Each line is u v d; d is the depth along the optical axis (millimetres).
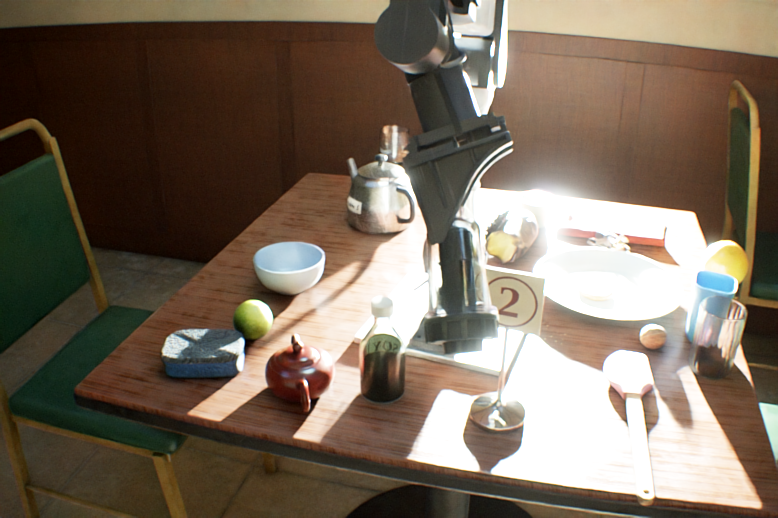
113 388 868
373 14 2238
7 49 2663
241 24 2360
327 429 808
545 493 725
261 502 1648
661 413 829
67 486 1656
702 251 1262
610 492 709
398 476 768
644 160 2200
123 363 921
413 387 886
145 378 891
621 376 879
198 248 2820
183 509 1284
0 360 2158
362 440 791
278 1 2299
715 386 876
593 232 1301
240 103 2495
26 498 1396
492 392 876
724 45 1981
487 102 890
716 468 733
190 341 916
